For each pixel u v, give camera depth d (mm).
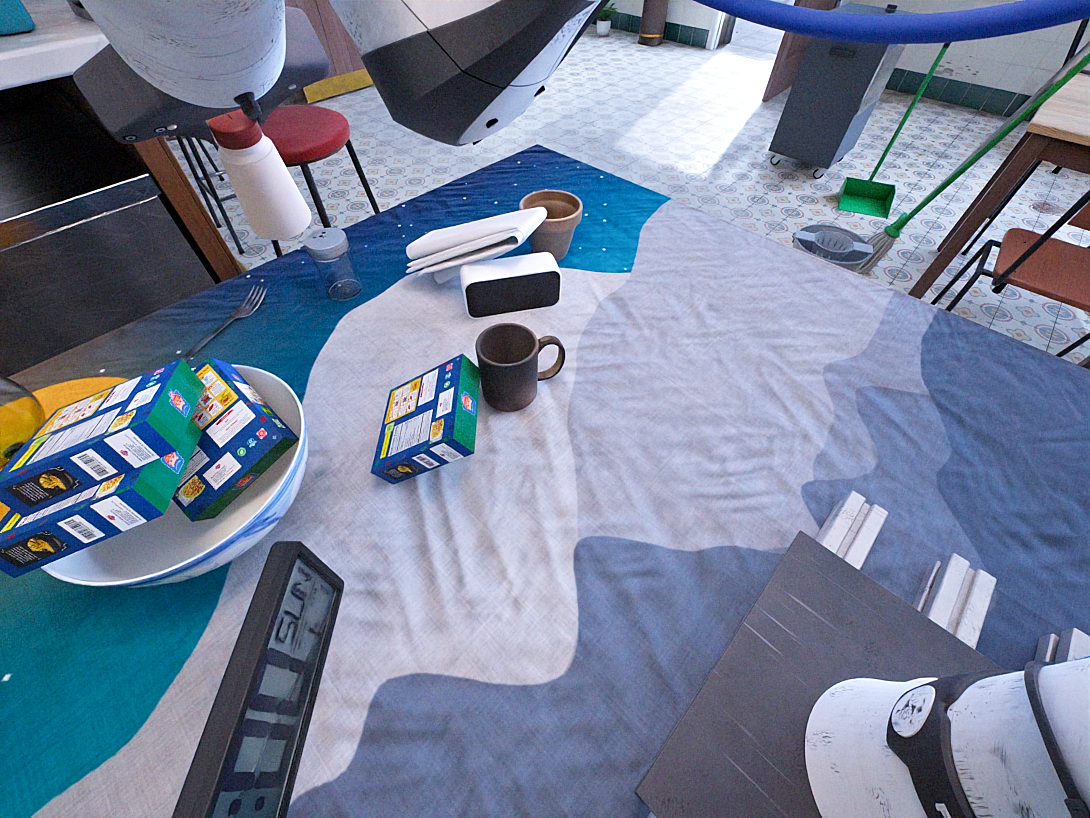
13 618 465
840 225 2380
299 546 394
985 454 586
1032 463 578
